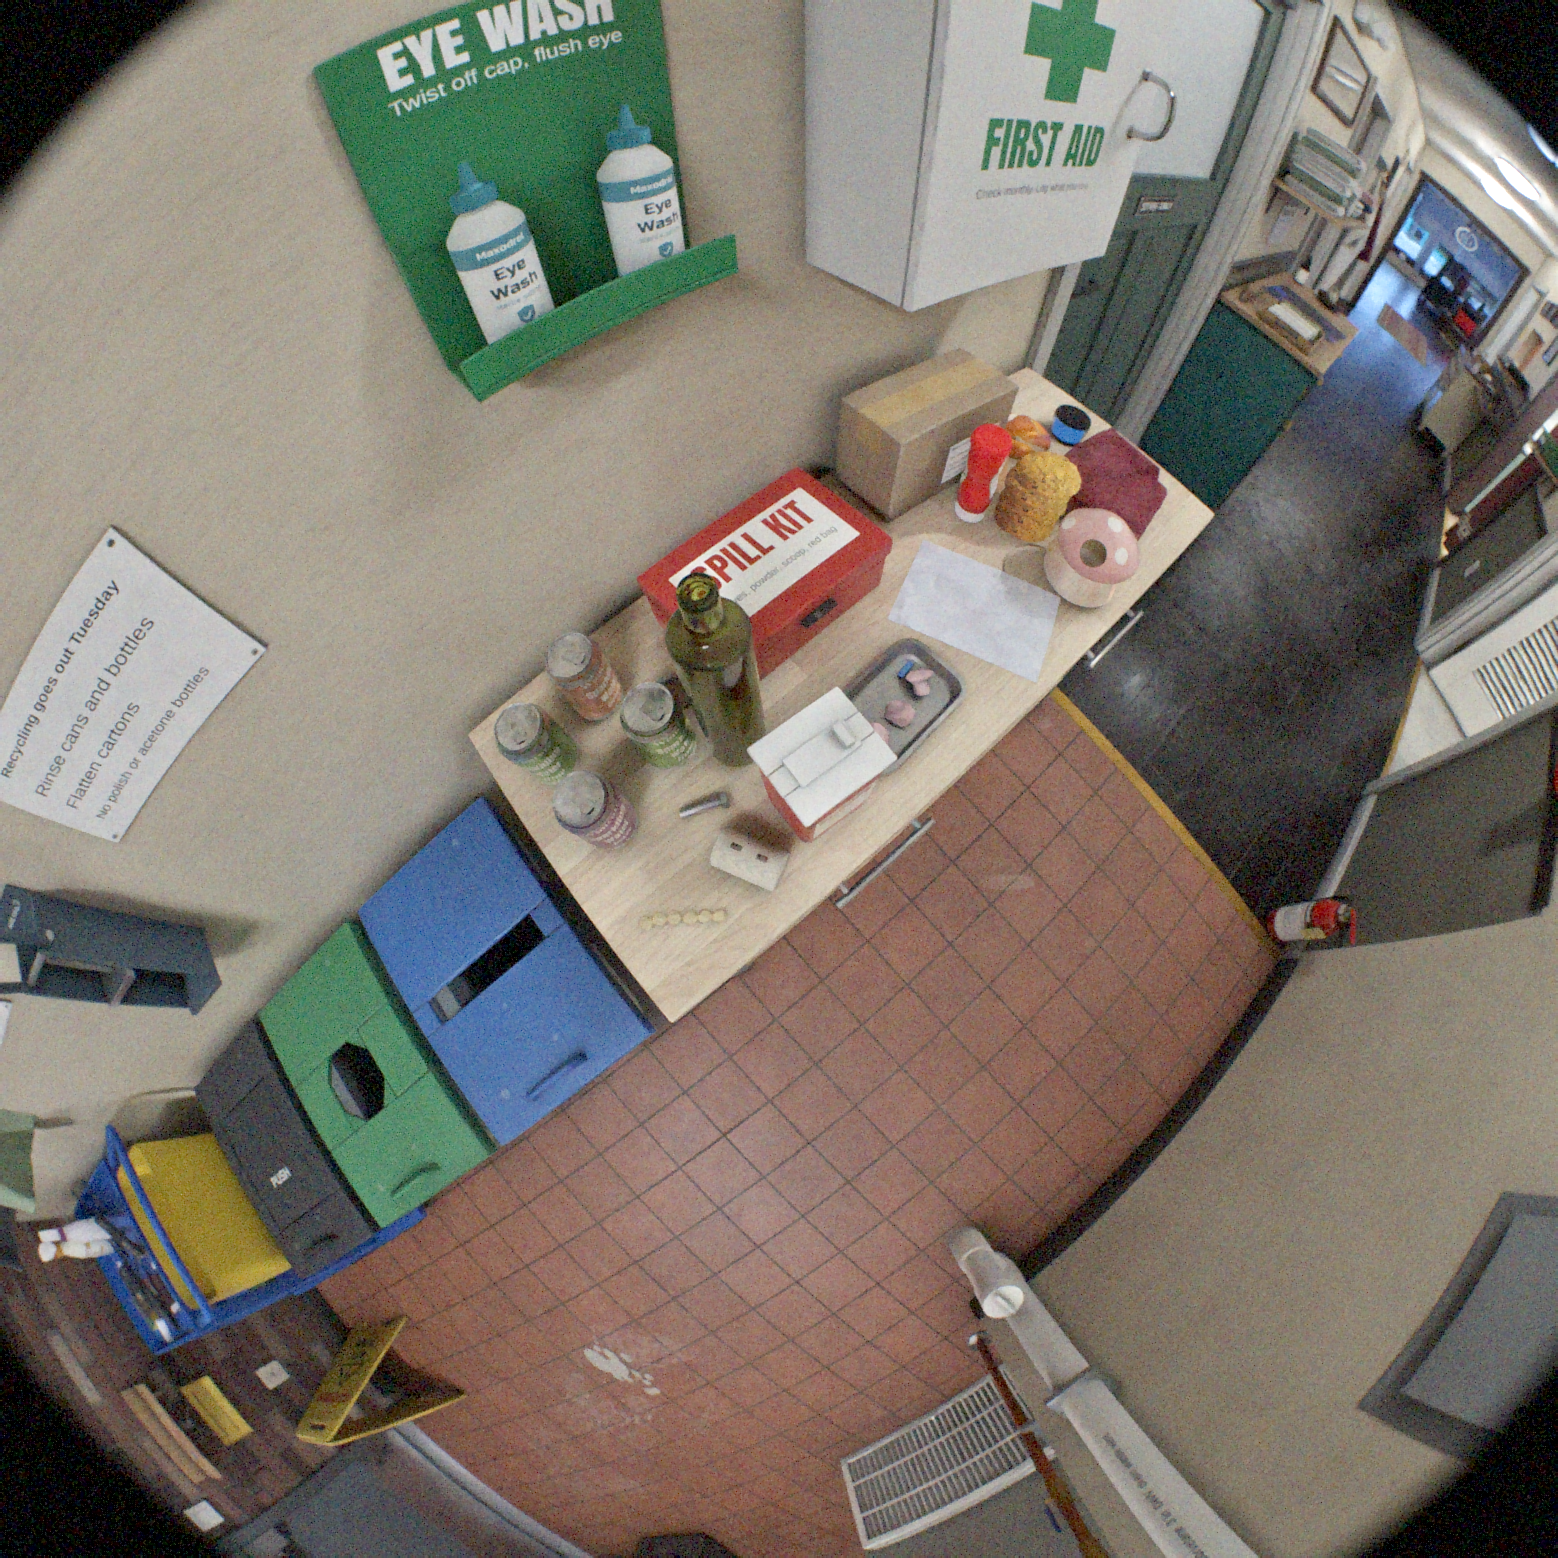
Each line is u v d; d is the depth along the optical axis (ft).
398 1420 2.343
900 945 4.857
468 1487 2.623
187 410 0.695
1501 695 4.434
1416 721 5.410
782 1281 3.954
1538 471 3.082
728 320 1.669
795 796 1.738
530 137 0.749
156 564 0.869
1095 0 0.474
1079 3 0.493
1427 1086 1.903
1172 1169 3.588
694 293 1.491
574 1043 2.382
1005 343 2.797
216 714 1.319
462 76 0.502
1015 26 0.588
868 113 0.945
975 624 2.483
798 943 4.878
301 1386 2.167
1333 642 5.747
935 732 2.341
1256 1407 1.072
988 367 2.323
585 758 2.329
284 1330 2.650
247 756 1.528
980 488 2.371
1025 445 2.729
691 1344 3.717
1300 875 4.893
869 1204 4.182
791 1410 3.441
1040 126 0.967
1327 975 3.773
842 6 0.628
